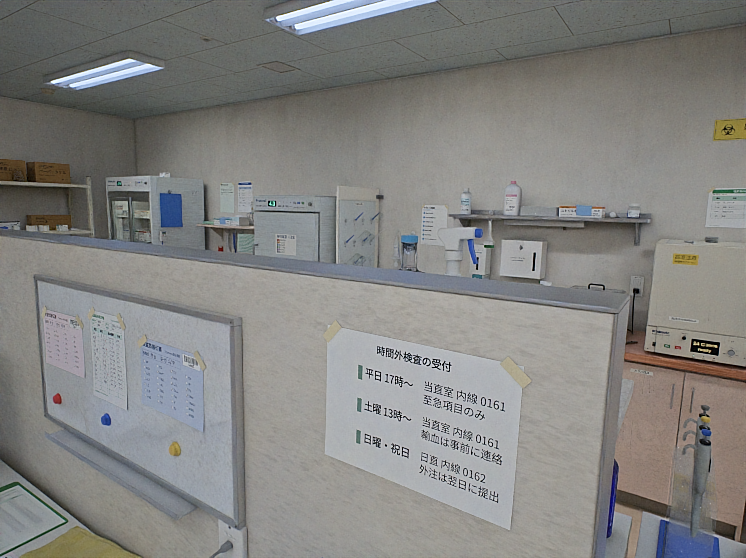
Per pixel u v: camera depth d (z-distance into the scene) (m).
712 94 2.542
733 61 2.479
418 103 3.515
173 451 0.952
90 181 4.816
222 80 3.779
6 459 1.572
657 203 2.736
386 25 2.567
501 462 0.585
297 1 2.255
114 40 2.894
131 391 1.043
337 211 3.360
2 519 1.245
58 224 4.872
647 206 2.765
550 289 0.602
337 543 0.758
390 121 3.664
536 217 2.905
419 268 3.657
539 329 0.543
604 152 2.861
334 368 0.722
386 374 0.669
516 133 3.140
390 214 3.752
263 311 0.798
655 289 2.327
